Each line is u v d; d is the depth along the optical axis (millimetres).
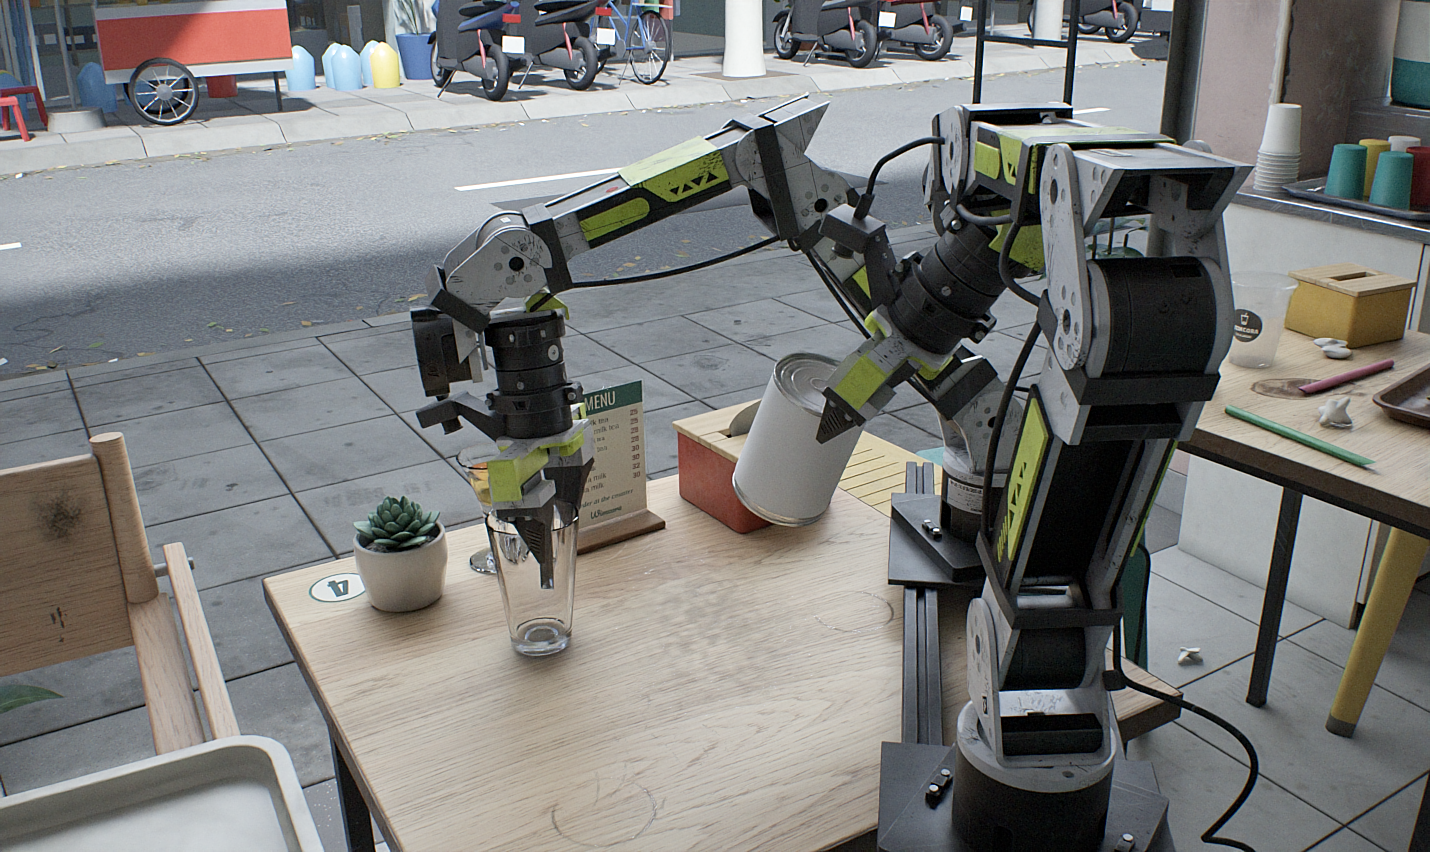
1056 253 577
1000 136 663
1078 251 549
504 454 952
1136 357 544
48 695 1438
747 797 885
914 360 846
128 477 1084
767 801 880
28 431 3552
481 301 948
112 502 1079
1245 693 2223
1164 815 788
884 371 796
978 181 719
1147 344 540
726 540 1259
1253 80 2508
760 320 4435
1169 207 588
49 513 1055
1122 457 650
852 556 1221
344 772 1254
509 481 935
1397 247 2166
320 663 1061
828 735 951
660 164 969
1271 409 1567
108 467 1070
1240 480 2562
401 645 1085
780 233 976
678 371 3931
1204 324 538
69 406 3738
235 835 791
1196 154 556
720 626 1103
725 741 946
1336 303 1780
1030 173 611
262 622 2528
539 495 953
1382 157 2216
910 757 866
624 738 952
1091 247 3217
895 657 1051
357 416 3612
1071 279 556
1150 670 2300
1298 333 1853
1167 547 2754
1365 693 2056
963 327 830
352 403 3714
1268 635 2128
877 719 969
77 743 2149
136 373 4014
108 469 1071
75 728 2191
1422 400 1576
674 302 4676
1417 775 1986
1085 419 571
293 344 4268
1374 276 1813
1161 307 537
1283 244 2363
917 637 1025
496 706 996
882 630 1091
